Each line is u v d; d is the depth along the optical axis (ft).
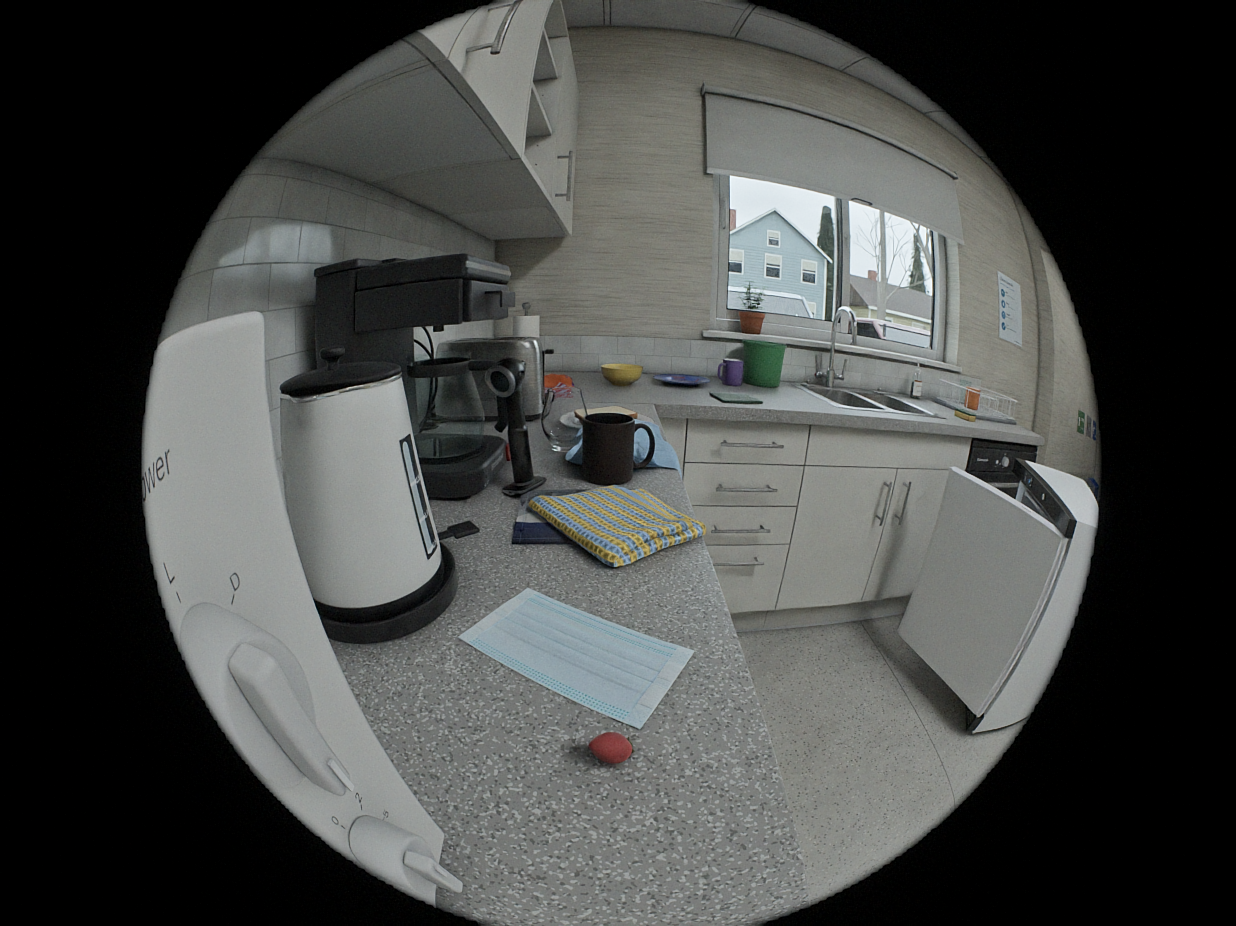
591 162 5.168
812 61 4.254
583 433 2.274
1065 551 2.251
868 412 4.486
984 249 5.288
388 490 1.091
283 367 1.751
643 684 1.034
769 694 4.455
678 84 4.685
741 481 4.645
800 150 4.944
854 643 5.147
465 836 0.573
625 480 2.307
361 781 0.345
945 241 5.679
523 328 5.224
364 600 1.069
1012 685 2.646
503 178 2.622
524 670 1.066
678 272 5.718
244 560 0.246
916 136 4.619
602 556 1.558
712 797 0.710
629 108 4.858
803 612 5.511
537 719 0.914
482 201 3.232
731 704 0.969
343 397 0.957
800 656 5.027
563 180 4.127
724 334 5.922
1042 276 4.844
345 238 2.102
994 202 4.816
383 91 0.970
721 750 0.833
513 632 1.201
